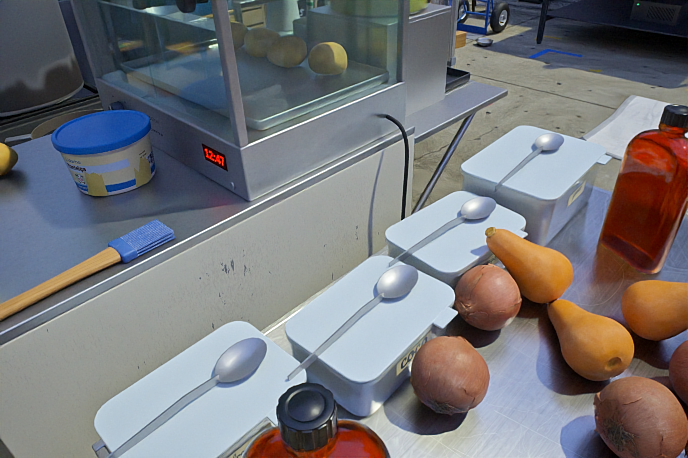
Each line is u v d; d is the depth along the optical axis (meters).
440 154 2.602
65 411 0.505
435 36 0.808
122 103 0.744
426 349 0.480
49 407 0.490
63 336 0.472
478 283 0.552
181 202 0.597
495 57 3.949
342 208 0.705
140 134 0.601
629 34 4.407
